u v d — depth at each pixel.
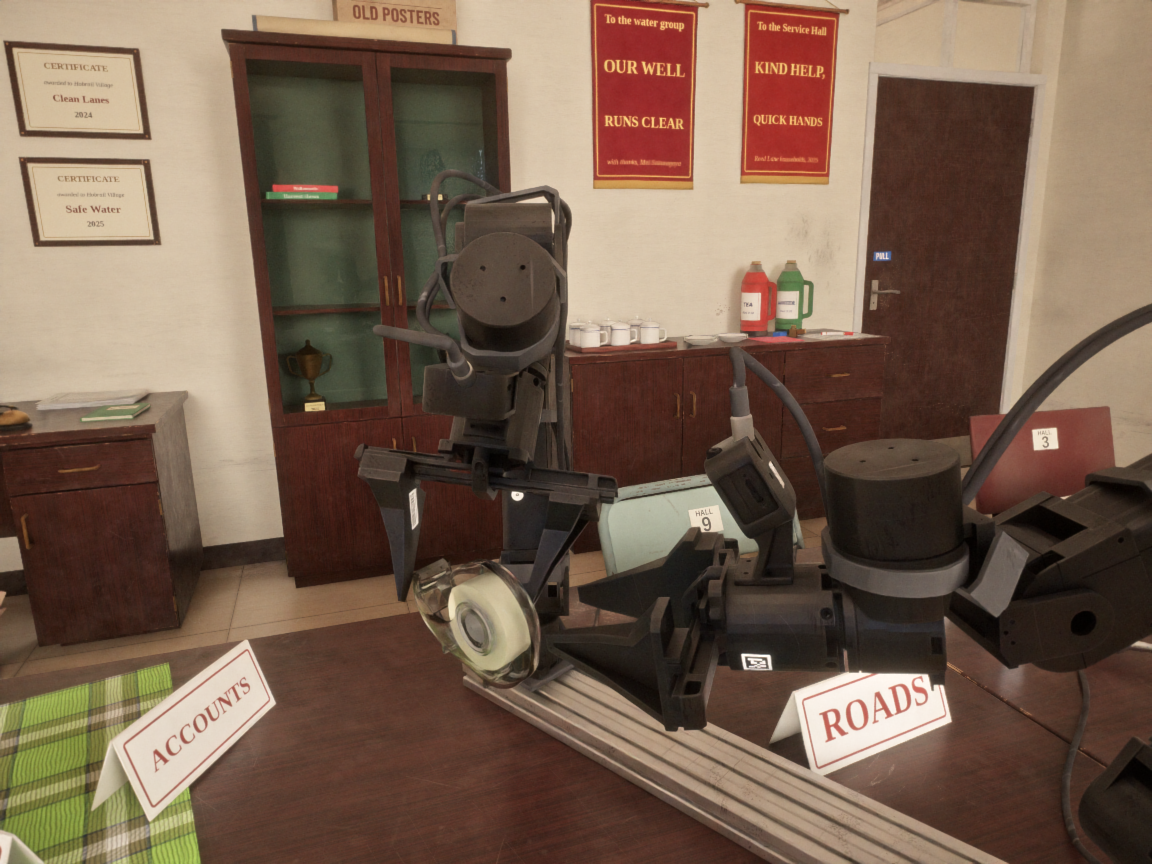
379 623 1.013
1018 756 0.723
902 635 0.363
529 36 3.079
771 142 3.510
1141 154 3.616
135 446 2.332
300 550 2.819
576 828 0.643
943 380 4.154
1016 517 0.404
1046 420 1.858
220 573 3.059
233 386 2.992
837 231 3.738
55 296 2.737
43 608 2.343
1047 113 4.005
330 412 2.751
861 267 3.811
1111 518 0.373
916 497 0.342
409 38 2.611
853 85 3.601
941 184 3.883
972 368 4.203
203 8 2.701
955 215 3.951
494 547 3.070
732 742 0.706
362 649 0.946
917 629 0.360
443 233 0.542
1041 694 0.822
